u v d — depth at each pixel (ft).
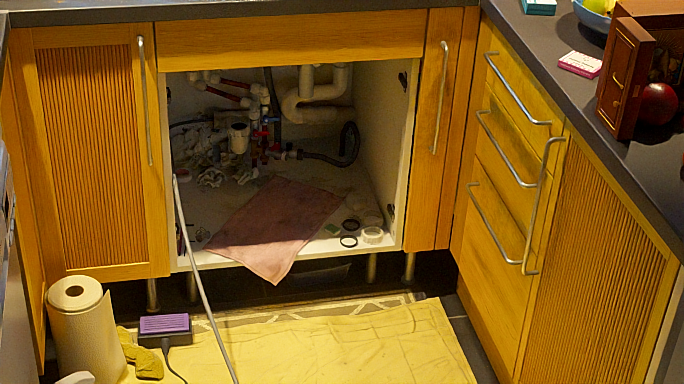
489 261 7.490
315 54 7.135
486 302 7.636
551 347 6.475
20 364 5.926
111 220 7.596
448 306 8.750
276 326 8.376
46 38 6.632
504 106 6.920
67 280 7.449
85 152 7.207
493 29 6.999
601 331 5.740
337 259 9.204
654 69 5.666
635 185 5.108
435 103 7.600
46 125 7.018
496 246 7.312
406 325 8.477
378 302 8.725
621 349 5.507
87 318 7.281
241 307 8.595
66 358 7.494
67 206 7.440
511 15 6.738
